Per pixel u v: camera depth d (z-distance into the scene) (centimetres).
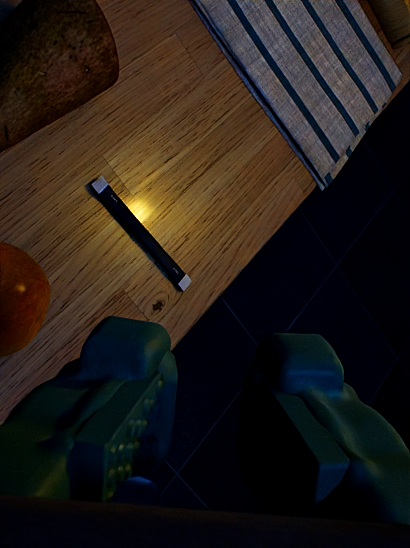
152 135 49.7
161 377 12.1
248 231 54.8
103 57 40.5
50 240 43.7
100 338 11.7
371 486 9.2
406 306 208.7
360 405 11.8
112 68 41.5
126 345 11.6
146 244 47.8
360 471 9.4
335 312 187.8
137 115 49.0
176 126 51.2
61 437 9.3
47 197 43.9
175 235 50.1
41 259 43.2
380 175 206.9
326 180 60.9
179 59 52.0
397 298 206.2
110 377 11.4
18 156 42.9
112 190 46.5
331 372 11.8
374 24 68.5
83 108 46.2
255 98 56.6
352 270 194.1
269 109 57.5
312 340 12.4
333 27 63.3
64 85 39.7
